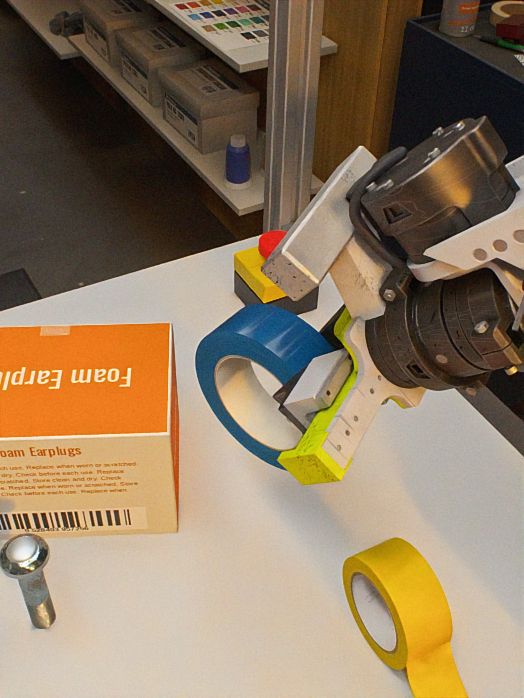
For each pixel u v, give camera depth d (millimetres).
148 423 583
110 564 634
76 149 2966
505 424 759
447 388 422
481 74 1418
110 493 616
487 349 365
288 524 666
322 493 690
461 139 343
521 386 1830
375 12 1580
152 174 2844
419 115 1603
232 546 649
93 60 2443
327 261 389
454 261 351
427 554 647
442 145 355
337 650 585
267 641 589
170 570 631
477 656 583
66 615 600
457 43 1488
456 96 1492
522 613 610
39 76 3431
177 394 721
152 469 600
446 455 725
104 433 575
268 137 886
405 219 355
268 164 907
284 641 589
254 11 1831
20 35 3764
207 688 562
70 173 2837
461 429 749
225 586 622
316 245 389
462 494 693
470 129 343
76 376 617
